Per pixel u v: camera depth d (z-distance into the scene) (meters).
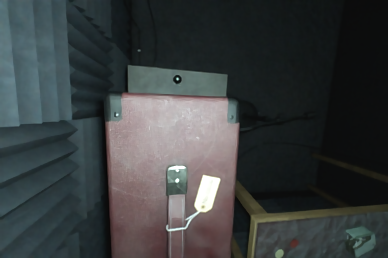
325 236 0.507
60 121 0.402
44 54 0.329
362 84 1.136
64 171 0.391
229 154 0.254
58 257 0.389
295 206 1.168
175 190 0.235
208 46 1.135
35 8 0.312
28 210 0.307
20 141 0.270
